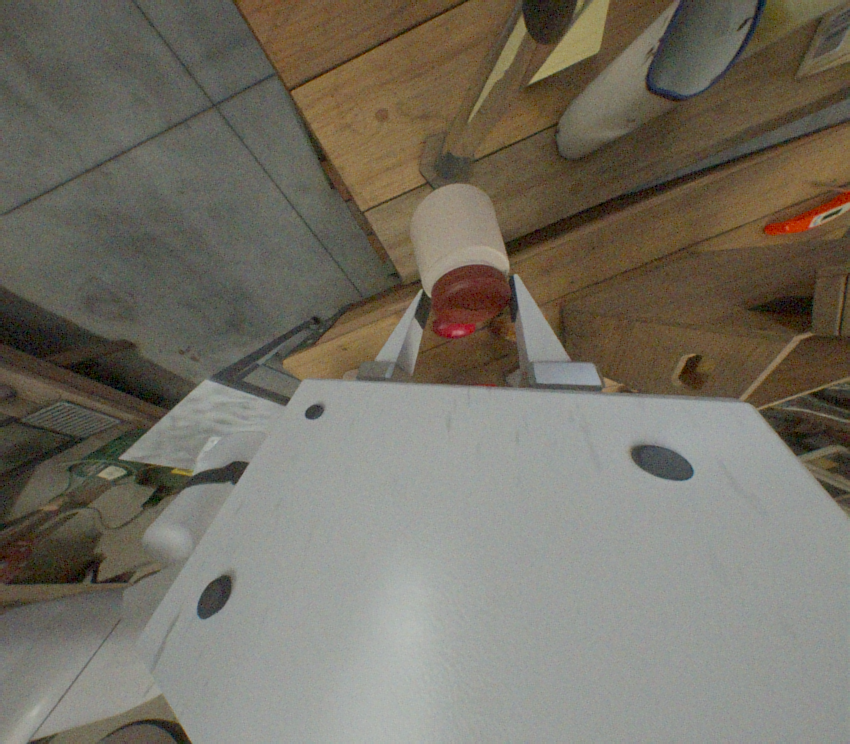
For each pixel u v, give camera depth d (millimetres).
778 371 285
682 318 236
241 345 1120
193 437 472
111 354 1026
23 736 177
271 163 737
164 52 574
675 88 217
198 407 425
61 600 232
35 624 209
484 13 211
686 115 291
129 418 846
